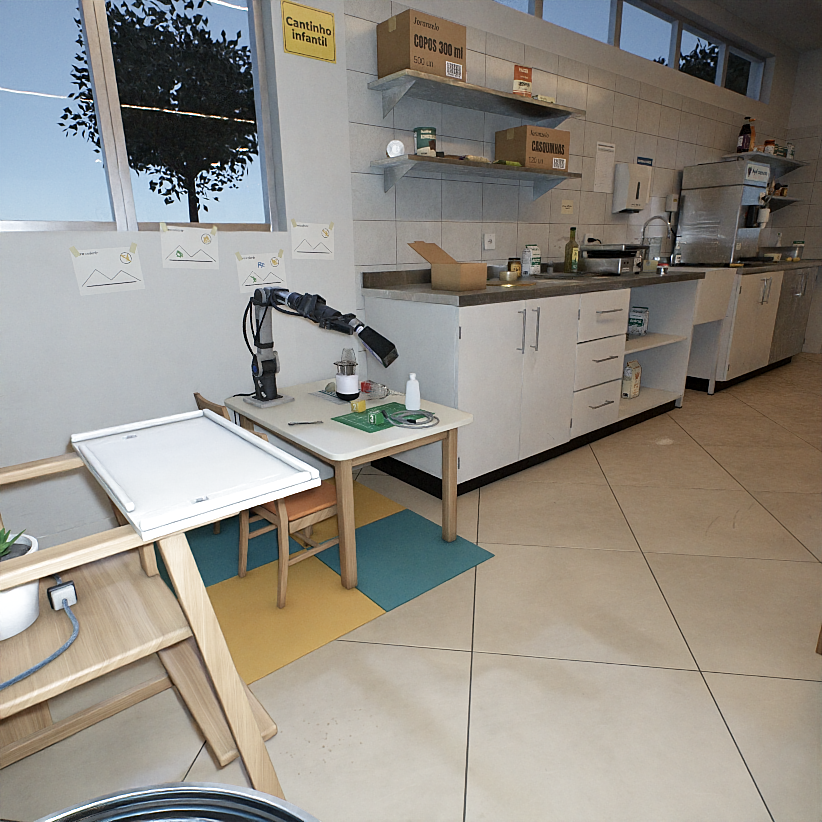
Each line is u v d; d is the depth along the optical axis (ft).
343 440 5.739
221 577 6.284
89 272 6.231
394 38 7.494
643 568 6.358
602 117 11.510
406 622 5.514
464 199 9.566
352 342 8.708
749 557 6.545
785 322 15.099
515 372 8.116
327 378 8.553
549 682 4.733
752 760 3.995
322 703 4.553
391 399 7.233
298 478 2.735
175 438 3.437
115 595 2.920
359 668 4.924
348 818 3.636
